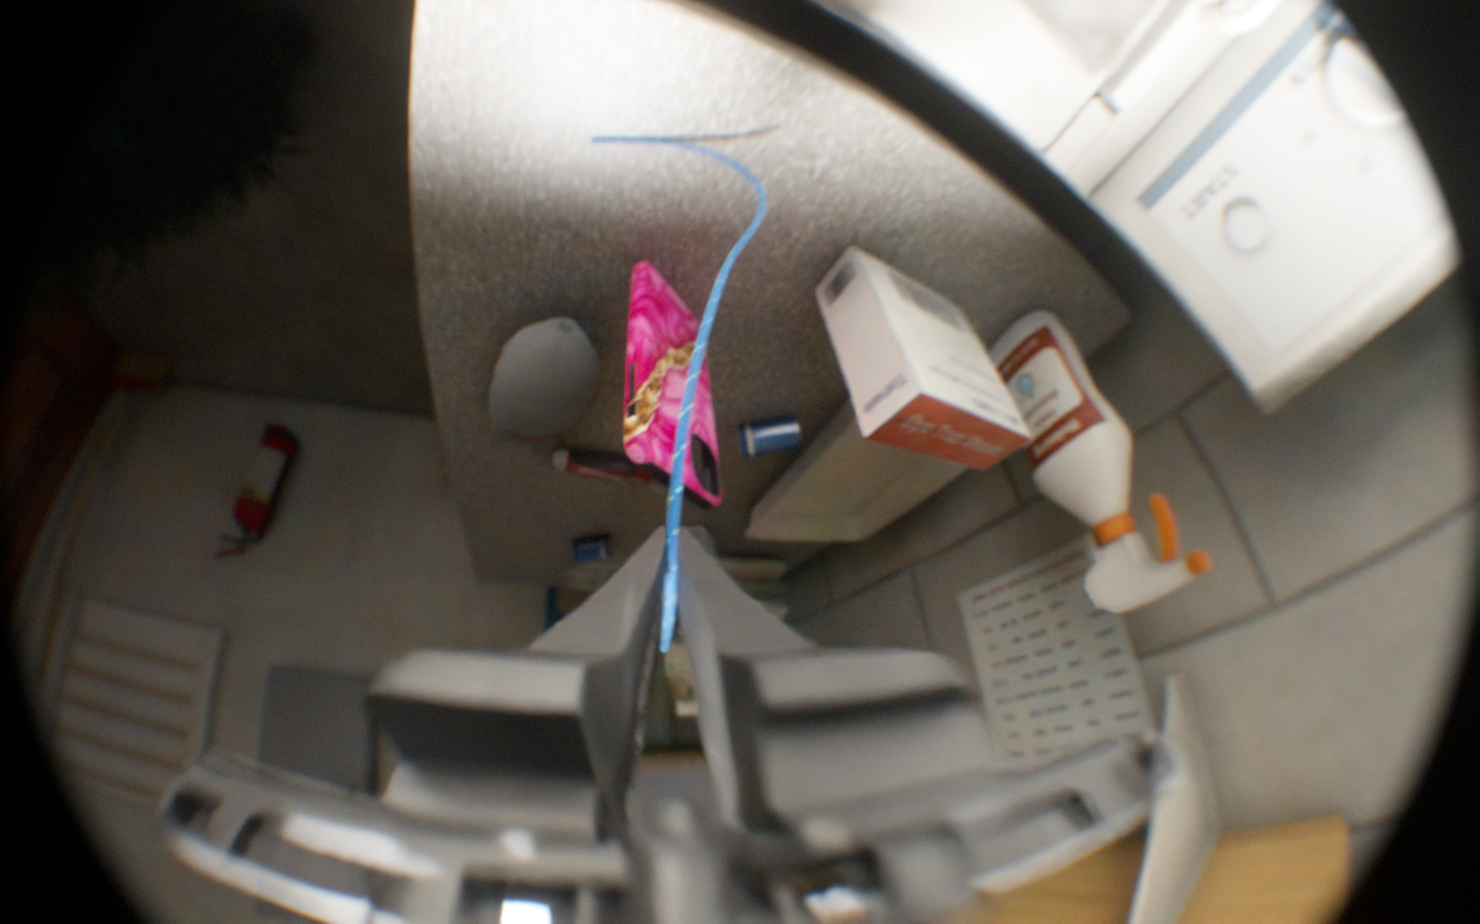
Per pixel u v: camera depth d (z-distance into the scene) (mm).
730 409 426
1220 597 258
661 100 188
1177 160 174
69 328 597
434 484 1537
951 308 321
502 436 363
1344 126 82
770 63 177
